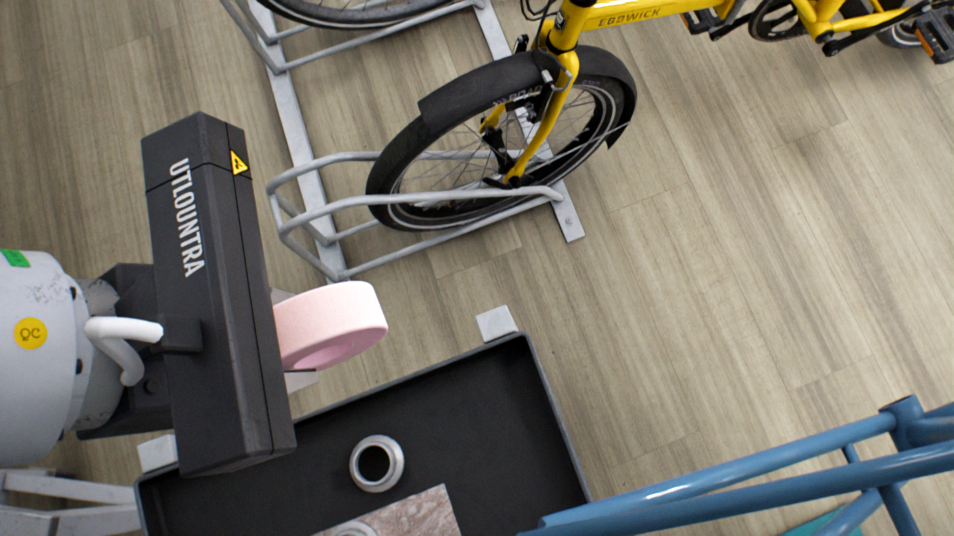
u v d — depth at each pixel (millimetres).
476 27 1820
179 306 275
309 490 691
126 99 1772
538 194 1681
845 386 1537
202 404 262
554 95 1257
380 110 1753
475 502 686
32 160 1724
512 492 688
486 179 1370
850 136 1715
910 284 1603
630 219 1660
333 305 383
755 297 1600
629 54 1791
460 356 702
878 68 1770
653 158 1705
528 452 700
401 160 1257
